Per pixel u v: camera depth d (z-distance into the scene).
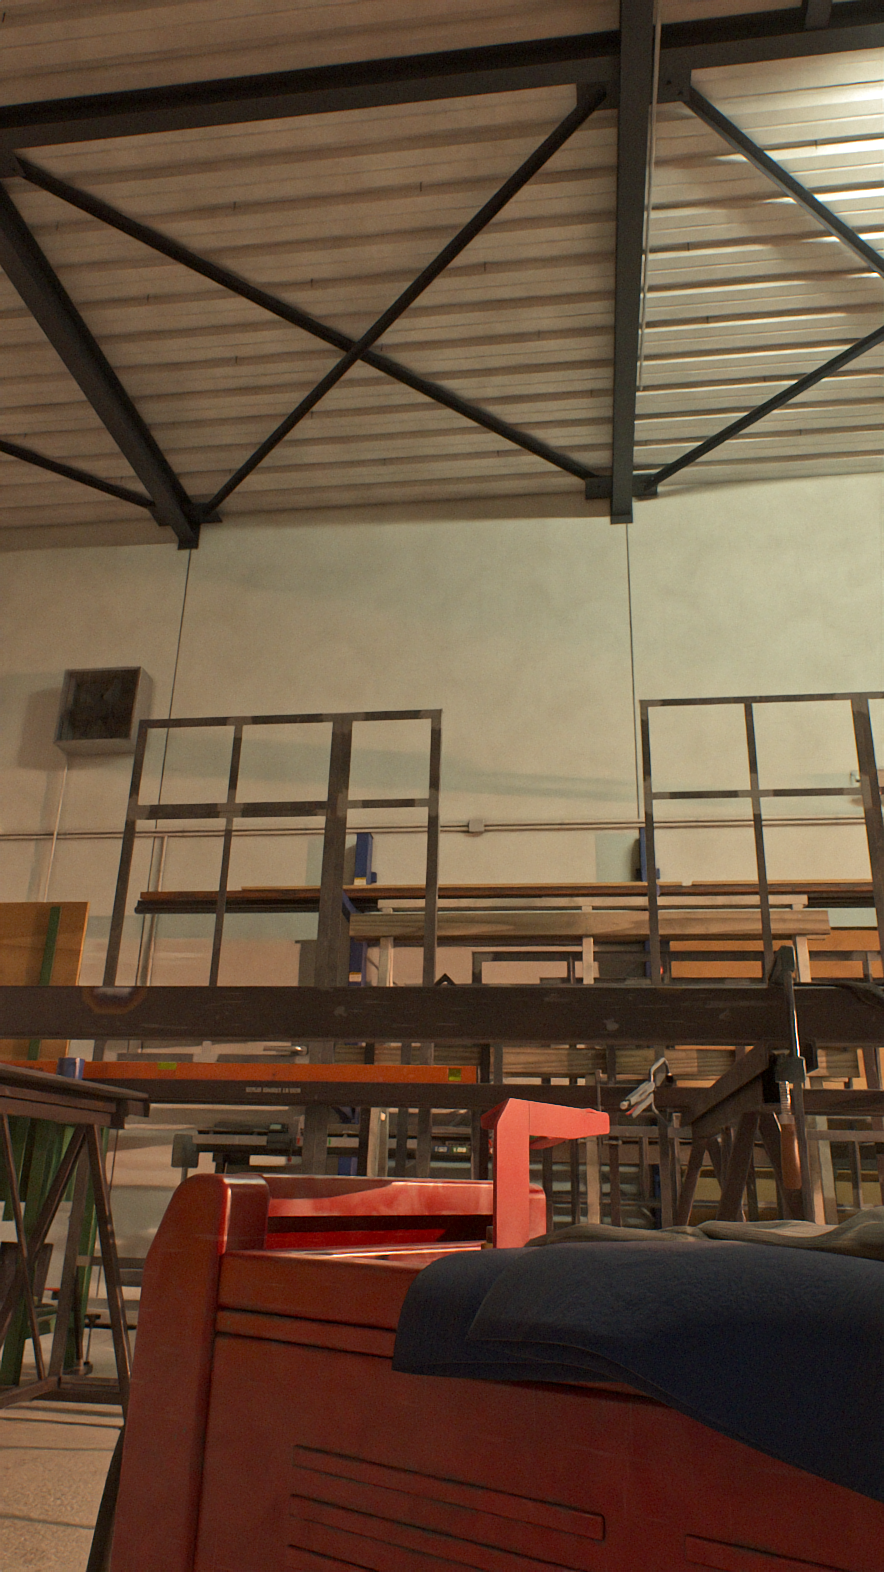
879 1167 3.713
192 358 6.176
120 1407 3.189
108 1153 6.142
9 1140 2.798
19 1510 2.195
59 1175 3.189
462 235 5.228
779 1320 0.336
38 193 5.161
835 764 6.338
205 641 7.266
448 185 5.097
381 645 7.060
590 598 6.962
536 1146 0.658
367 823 6.630
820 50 4.267
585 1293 0.370
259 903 6.153
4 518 7.741
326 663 7.072
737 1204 1.939
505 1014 1.779
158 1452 0.494
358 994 1.826
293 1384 0.464
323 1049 3.605
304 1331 0.469
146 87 4.644
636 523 7.110
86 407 6.607
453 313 5.810
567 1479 0.380
